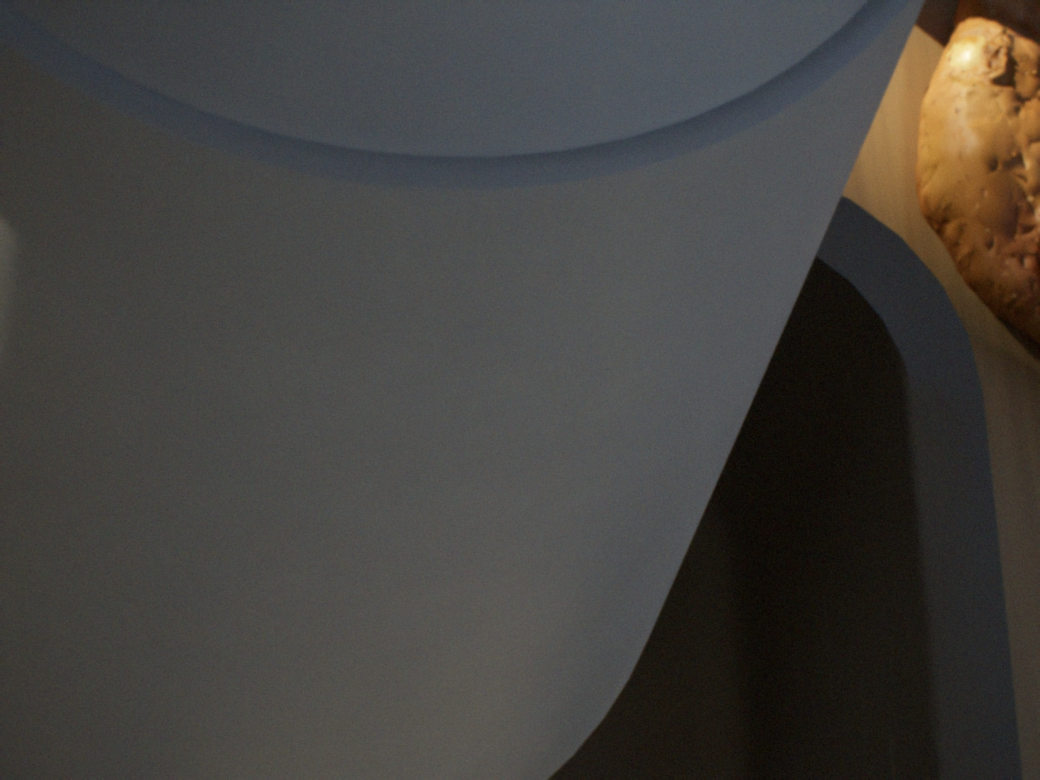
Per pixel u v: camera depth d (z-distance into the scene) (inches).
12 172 3.18
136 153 3.00
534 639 4.60
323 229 3.05
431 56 2.95
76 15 2.95
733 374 4.06
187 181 3.01
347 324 3.26
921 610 9.50
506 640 4.52
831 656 10.33
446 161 2.99
